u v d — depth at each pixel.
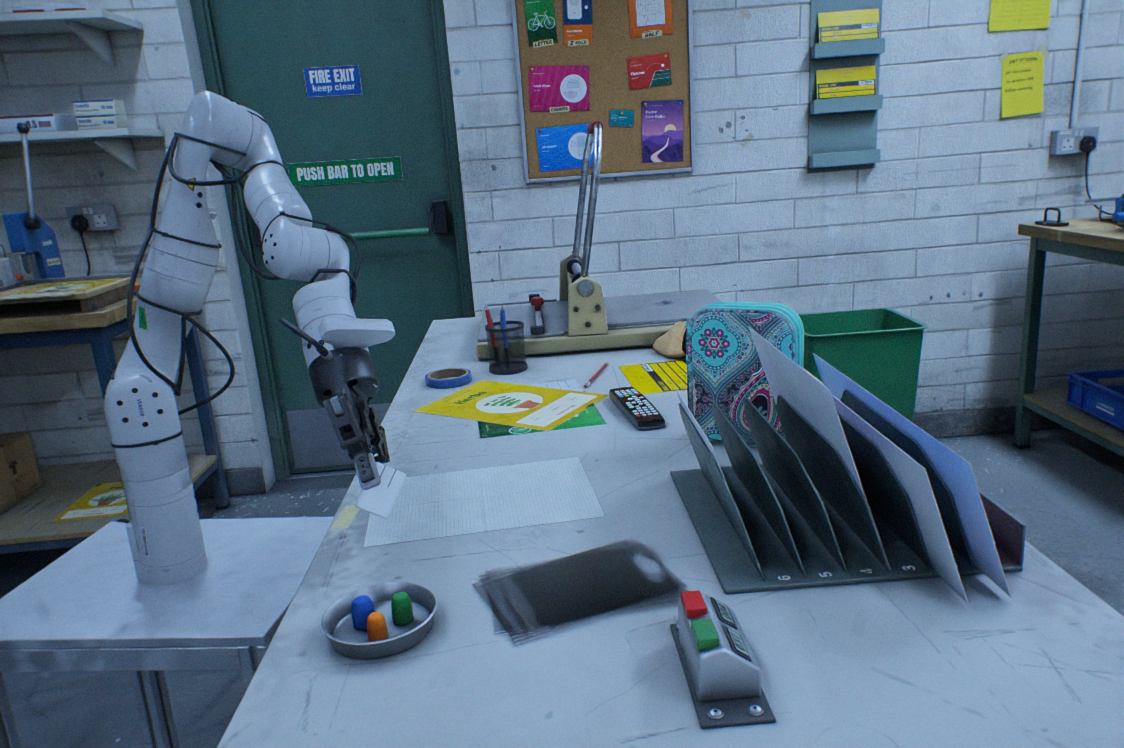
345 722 0.700
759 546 0.930
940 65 2.994
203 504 3.226
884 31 2.955
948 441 3.332
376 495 0.936
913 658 0.733
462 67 2.912
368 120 3.102
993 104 3.039
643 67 2.929
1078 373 2.971
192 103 1.213
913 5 2.937
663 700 0.699
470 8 2.864
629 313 2.010
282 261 1.035
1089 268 3.220
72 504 2.739
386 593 0.873
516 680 0.738
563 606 0.848
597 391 1.563
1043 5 2.957
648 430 1.337
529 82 2.922
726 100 2.986
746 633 0.783
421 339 3.329
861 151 3.010
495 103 2.948
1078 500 2.769
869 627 0.780
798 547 0.922
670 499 1.079
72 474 3.013
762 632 0.783
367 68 3.055
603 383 1.611
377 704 0.720
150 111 2.900
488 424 1.418
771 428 0.957
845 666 0.727
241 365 3.148
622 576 0.898
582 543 0.977
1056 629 0.762
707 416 1.251
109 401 1.211
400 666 0.770
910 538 0.889
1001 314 3.248
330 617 0.829
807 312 3.206
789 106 3.005
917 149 3.069
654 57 2.923
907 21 2.949
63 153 2.927
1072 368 3.321
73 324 2.332
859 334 2.853
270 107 3.074
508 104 2.951
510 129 2.973
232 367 1.293
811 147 3.040
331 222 3.192
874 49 2.921
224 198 3.093
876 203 3.110
